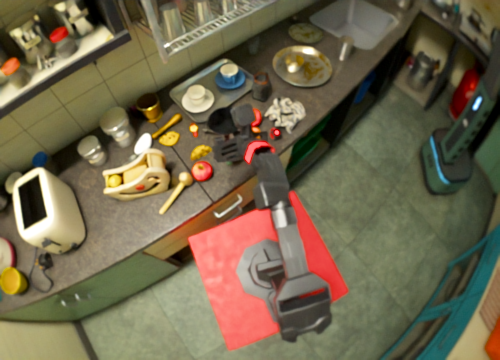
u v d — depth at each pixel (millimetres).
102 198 872
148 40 992
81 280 679
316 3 1383
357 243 1113
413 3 1188
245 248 740
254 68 1125
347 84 927
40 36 645
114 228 784
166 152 943
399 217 1091
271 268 555
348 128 1625
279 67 1088
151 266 962
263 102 984
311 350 784
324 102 904
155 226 760
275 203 416
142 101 1058
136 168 812
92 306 1028
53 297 713
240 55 1208
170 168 893
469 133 697
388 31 1067
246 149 530
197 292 1207
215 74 1158
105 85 1015
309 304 296
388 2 1247
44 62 627
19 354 579
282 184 443
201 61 1212
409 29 1325
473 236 577
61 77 628
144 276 1029
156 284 1287
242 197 954
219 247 772
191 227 862
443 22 994
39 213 687
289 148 899
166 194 829
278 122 869
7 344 577
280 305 324
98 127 1116
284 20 1326
